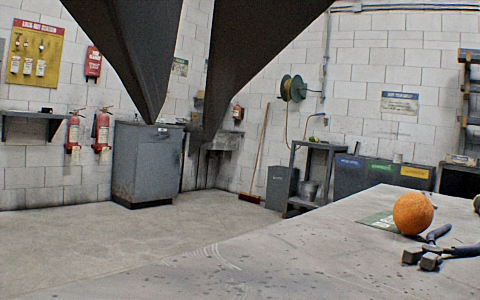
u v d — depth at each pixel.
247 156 4.545
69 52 2.886
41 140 2.798
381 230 0.393
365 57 3.532
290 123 4.139
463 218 0.485
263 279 0.238
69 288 0.184
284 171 3.860
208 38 4.368
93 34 0.072
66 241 2.230
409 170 2.786
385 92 3.398
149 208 3.431
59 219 2.655
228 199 4.287
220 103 0.085
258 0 0.053
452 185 2.881
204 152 4.634
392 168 2.885
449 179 2.901
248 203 4.186
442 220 0.464
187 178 4.435
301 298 0.212
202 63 4.353
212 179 4.849
